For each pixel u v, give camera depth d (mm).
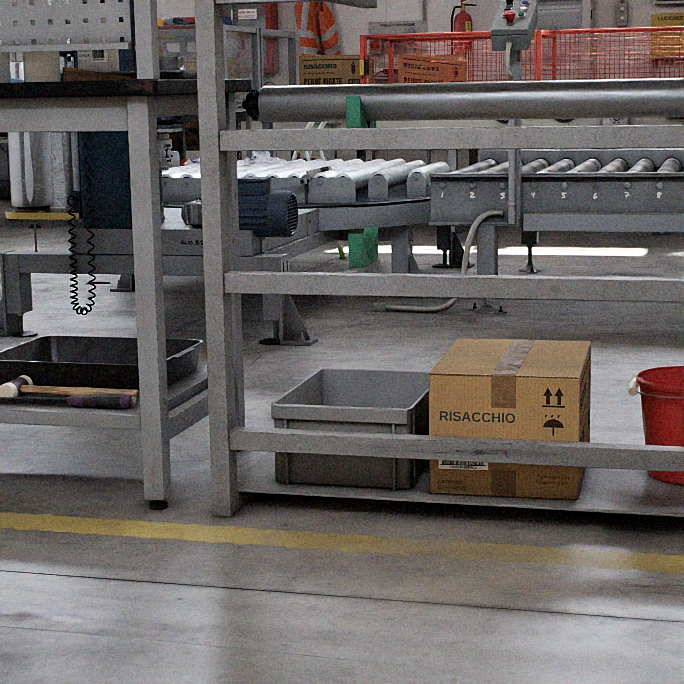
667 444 2950
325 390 3362
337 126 8463
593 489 2939
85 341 3534
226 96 3322
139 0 2813
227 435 2924
